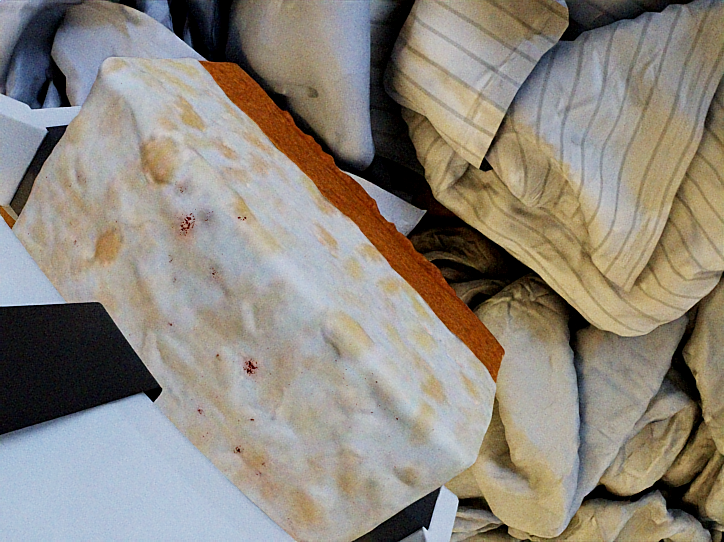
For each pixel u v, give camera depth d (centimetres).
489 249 44.2
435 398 7.6
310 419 7.6
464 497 54.8
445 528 9.5
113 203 7.7
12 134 8.7
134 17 25.3
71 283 8.4
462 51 27.7
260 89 10.4
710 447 41.9
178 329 7.9
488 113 27.3
